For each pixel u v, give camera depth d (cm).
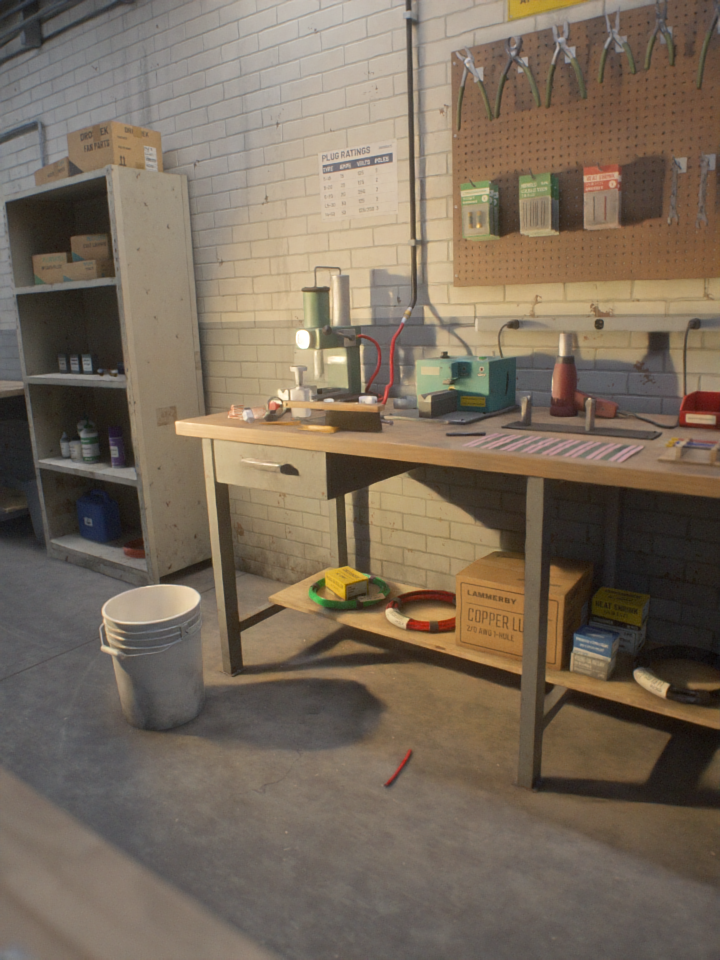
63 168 311.6
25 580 340.5
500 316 238.1
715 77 182.8
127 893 50.9
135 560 338.2
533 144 215.8
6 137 387.6
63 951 45.9
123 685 212.5
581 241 213.9
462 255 238.1
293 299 289.4
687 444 151.1
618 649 199.5
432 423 206.9
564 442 172.2
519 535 251.7
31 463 444.8
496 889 149.9
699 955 130.6
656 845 160.0
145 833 169.8
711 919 138.7
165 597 232.0
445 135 235.2
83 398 380.4
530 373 236.2
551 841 163.2
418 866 157.4
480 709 219.9
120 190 283.0
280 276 290.8
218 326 318.4
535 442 172.9
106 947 46.3
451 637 225.8
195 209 311.4
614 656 196.8
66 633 281.6
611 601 210.3
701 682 192.5
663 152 197.4
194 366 326.1
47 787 187.4
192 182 309.0
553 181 209.7
